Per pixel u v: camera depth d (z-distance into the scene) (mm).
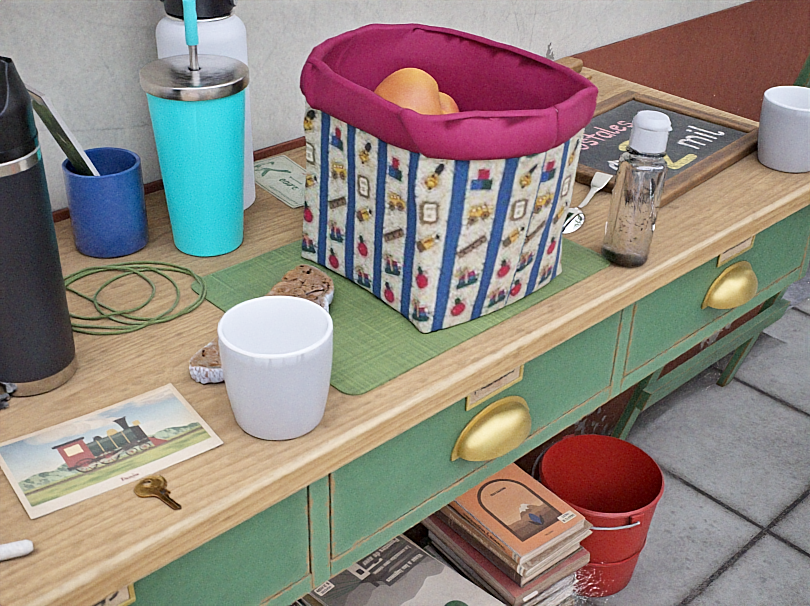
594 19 1590
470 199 846
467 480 981
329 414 805
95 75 1047
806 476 2091
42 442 764
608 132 1312
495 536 1527
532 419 1021
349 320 921
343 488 848
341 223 950
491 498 1596
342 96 874
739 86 1985
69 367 829
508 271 911
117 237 1000
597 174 1174
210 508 711
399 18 1306
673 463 2115
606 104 1387
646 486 1808
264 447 768
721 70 1913
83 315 920
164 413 798
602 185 1159
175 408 803
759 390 2346
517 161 836
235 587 802
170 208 1002
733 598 1802
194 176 964
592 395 1090
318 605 1485
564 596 1642
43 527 690
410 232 877
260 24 1162
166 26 1006
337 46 986
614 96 1415
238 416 773
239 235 1030
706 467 2107
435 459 927
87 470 739
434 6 1340
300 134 1269
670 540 1922
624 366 1118
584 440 1843
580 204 1131
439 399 848
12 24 967
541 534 1531
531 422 1022
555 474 1847
